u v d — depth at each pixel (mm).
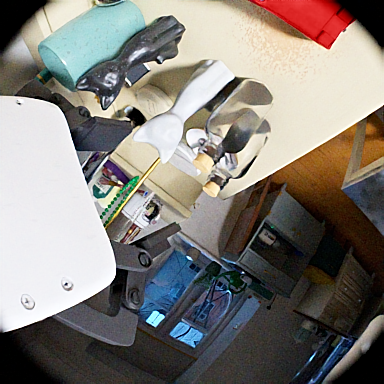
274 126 218
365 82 100
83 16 136
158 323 1960
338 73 113
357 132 449
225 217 1996
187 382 1583
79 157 708
